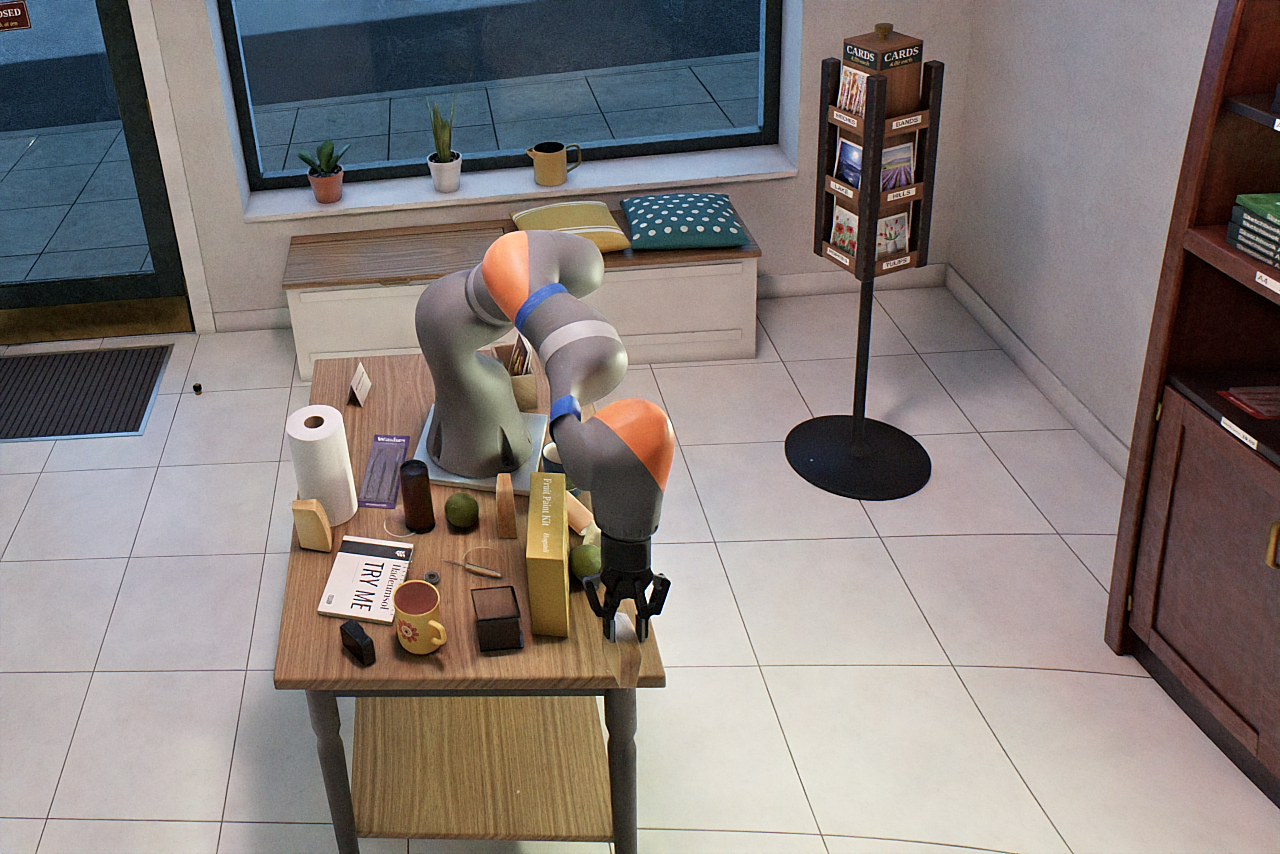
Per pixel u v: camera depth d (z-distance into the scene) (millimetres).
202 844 2574
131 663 3108
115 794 2733
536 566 1973
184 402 4248
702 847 2383
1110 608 2658
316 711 2118
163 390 4349
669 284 3866
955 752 2498
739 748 2578
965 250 3985
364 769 2419
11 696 3070
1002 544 3004
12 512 3808
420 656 2035
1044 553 2958
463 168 4476
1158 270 2921
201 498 3710
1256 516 2210
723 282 3835
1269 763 2339
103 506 3757
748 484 3367
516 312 1910
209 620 3208
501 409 2413
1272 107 2049
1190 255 2265
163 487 3796
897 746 2526
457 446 2439
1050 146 3357
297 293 4086
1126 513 2540
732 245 3766
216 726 2869
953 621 2804
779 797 2457
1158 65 2841
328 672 2035
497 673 1973
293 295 4092
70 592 3406
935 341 3861
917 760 2491
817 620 2871
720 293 3853
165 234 4537
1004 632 2756
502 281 1934
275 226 4452
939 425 3469
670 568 3112
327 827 2563
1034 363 3551
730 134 4275
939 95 2860
